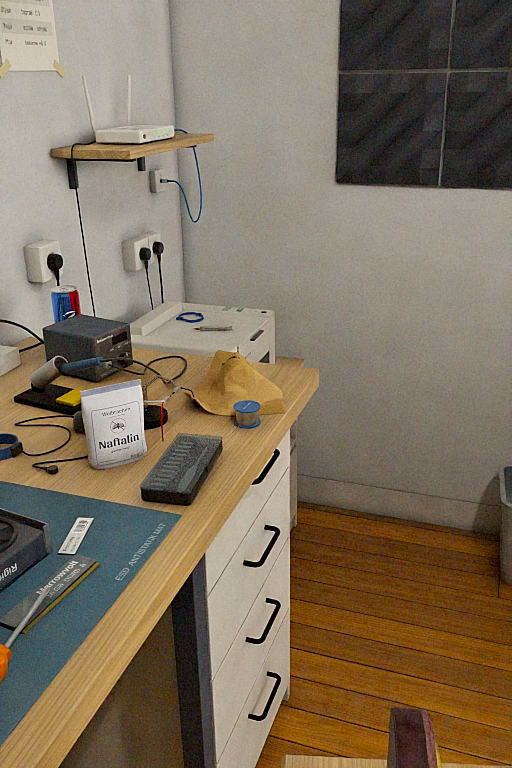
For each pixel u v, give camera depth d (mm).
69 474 1106
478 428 2354
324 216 2259
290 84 2144
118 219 2044
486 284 2174
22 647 767
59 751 678
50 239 1756
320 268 2327
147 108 2127
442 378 2331
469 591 2209
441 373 2326
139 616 814
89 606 825
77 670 740
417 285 2244
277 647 1649
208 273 2465
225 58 2177
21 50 1574
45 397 1343
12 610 811
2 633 787
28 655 757
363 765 953
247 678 1446
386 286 2278
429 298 2247
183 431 1233
